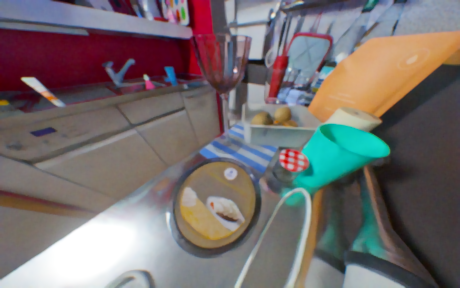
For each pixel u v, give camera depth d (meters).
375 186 0.139
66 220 0.663
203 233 0.114
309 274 0.109
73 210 0.638
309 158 0.158
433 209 0.116
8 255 0.545
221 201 0.137
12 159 0.438
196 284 0.105
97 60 0.788
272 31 0.621
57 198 0.581
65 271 0.111
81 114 0.521
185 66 1.240
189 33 0.920
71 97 0.591
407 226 0.128
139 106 0.687
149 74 1.055
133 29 0.674
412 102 0.208
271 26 0.594
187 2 0.810
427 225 0.114
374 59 0.178
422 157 0.148
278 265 0.114
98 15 0.563
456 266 0.089
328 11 0.472
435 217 0.112
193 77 1.046
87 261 0.116
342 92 0.219
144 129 0.768
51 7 0.470
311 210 0.154
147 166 0.910
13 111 0.424
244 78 0.886
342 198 0.167
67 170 0.565
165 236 0.132
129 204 0.160
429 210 0.118
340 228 0.138
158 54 1.042
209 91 1.038
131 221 0.144
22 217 0.528
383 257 0.085
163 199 0.166
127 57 0.896
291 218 0.147
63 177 0.565
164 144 0.945
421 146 0.156
